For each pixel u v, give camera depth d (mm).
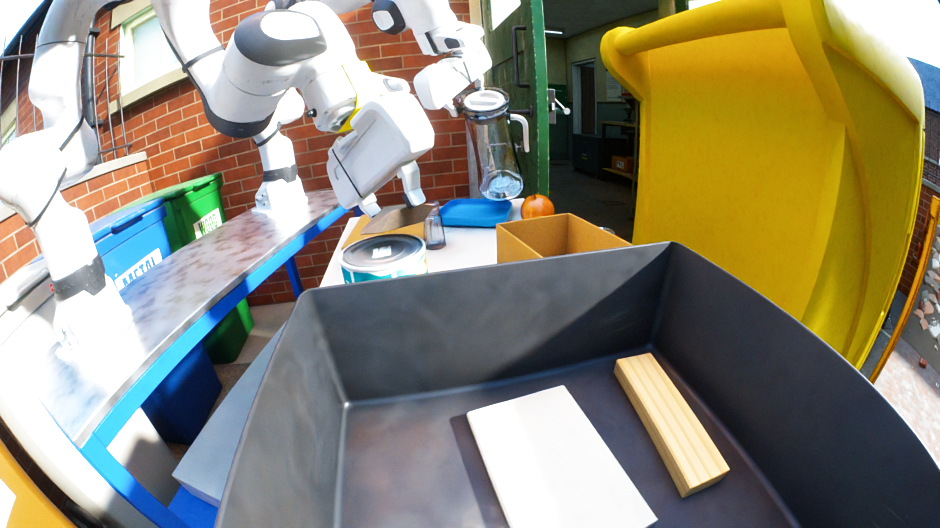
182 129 1402
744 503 153
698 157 687
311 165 1674
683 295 290
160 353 356
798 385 149
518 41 1073
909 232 242
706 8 378
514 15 1044
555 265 282
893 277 298
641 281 308
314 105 339
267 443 143
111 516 388
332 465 230
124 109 1215
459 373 316
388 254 372
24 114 771
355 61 341
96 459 193
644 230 1029
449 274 268
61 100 194
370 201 431
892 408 58
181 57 275
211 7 1131
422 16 487
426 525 196
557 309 303
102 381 267
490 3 1338
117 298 389
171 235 1083
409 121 307
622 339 339
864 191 255
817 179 324
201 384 1108
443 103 606
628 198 3703
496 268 273
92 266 320
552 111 1074
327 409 255
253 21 237
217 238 799
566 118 6304
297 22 272
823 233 316
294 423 184
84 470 359
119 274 705
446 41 514
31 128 874
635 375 291
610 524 170
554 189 4176
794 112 341
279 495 135
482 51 620
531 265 278
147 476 616
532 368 331
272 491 130
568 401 284
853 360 426
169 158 1448
